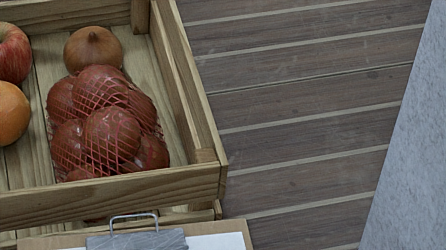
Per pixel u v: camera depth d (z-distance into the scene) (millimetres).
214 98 1311
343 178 1240
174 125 1259
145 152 1144
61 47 1334
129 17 1362
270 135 1276
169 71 1258
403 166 957
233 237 1025
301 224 1189
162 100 1285
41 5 1311
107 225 1084
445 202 884
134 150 1118
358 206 1213
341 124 1298
